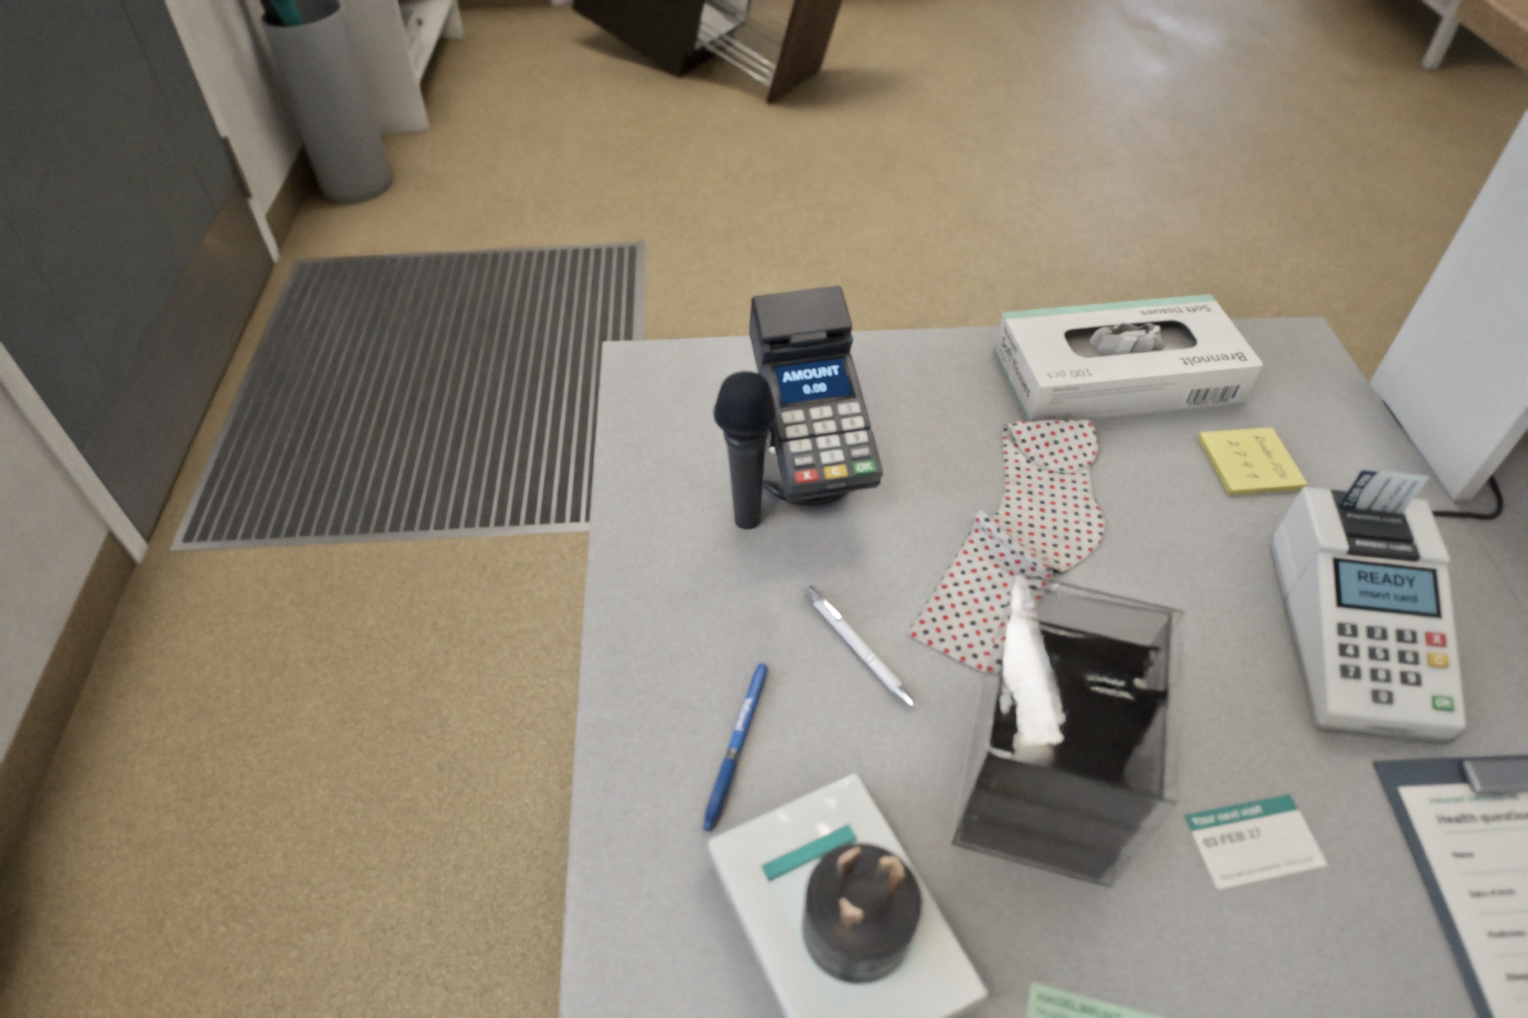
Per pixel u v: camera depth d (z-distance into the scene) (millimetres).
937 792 686
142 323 1804
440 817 1445
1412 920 619
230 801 1459
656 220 2507
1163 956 609
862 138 2791
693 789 688
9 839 1387
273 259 2383
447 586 1731
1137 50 3211
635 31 3034
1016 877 645
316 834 1426
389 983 1287
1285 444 915
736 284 2321
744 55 3166
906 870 555
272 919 1341
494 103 2956
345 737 1533
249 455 1947
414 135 2828
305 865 1394
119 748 1516
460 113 2916
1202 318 962
